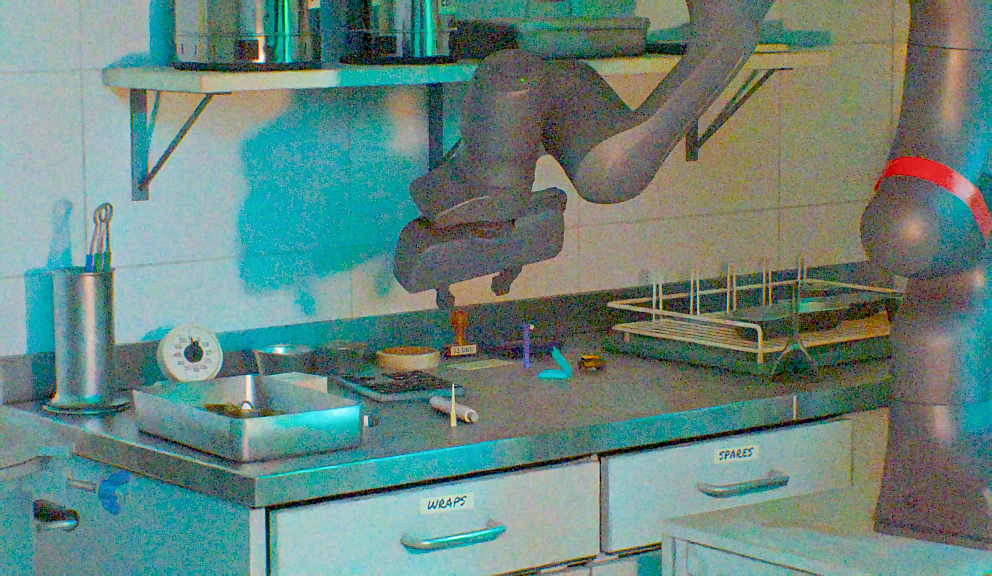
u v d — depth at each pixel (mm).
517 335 3646
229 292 3355
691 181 3849
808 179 4004
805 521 2828
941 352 2750
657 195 3809
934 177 2693
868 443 3324
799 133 3982
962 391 2757
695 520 2836
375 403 3144
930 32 2713
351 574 2798
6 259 3148
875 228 2694
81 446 2994
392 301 3522
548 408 3102
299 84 3110
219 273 3343
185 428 2857
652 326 3556
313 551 2764
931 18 2711
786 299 3609
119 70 3171
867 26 4054
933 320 2762
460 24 3446
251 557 2739
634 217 3785
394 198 3508
